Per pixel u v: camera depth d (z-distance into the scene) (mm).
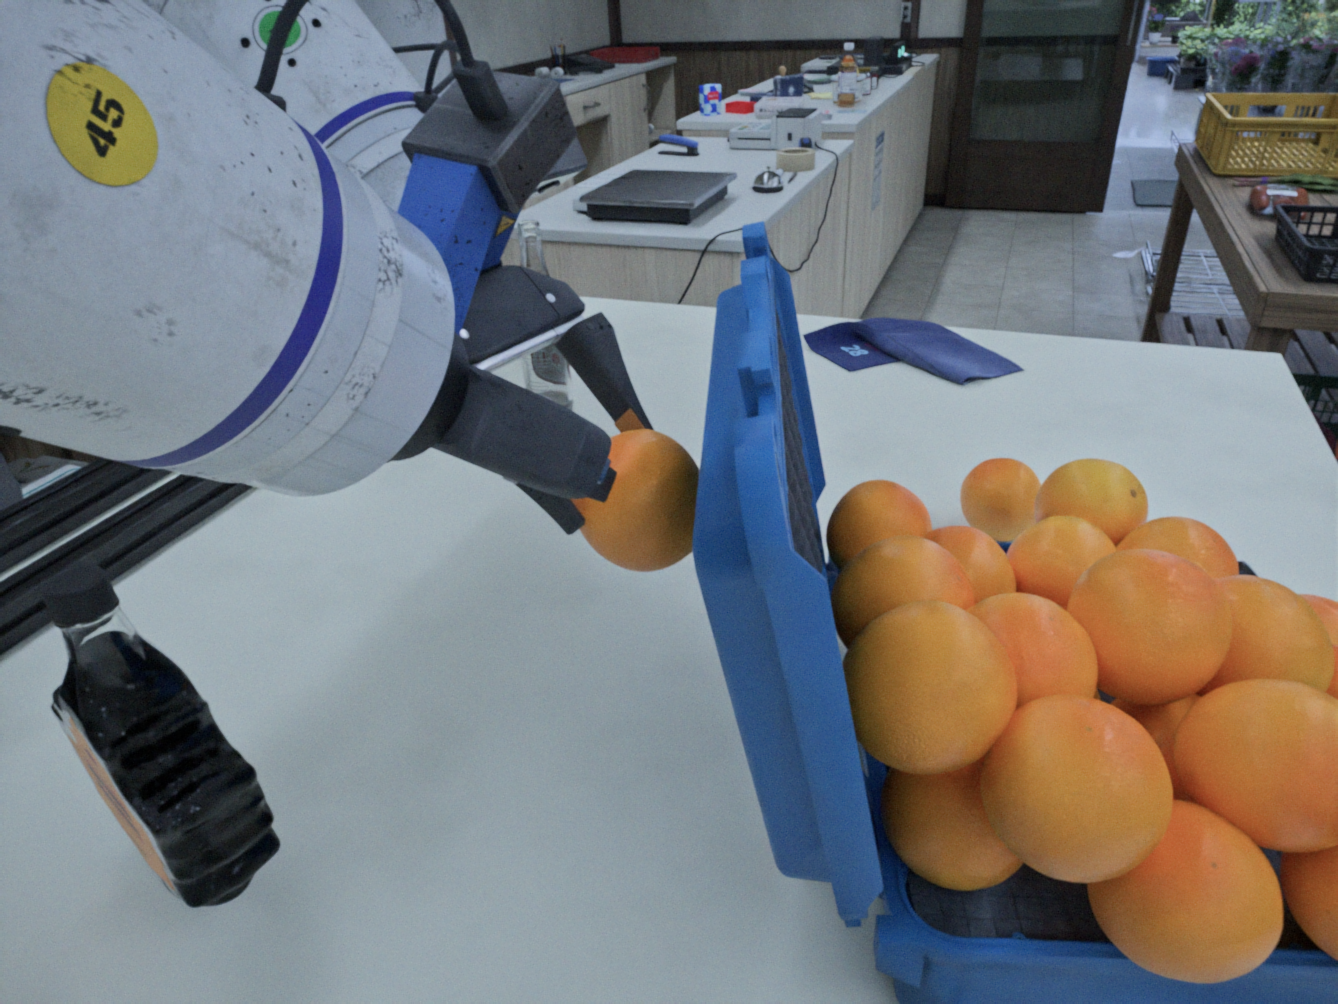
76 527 949
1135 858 363
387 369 240
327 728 683
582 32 5212
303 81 456
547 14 4828
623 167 2779
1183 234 3031
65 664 760
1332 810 372
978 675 380
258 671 743
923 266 4431
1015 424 1071
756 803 606
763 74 5438
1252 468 960
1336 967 415
